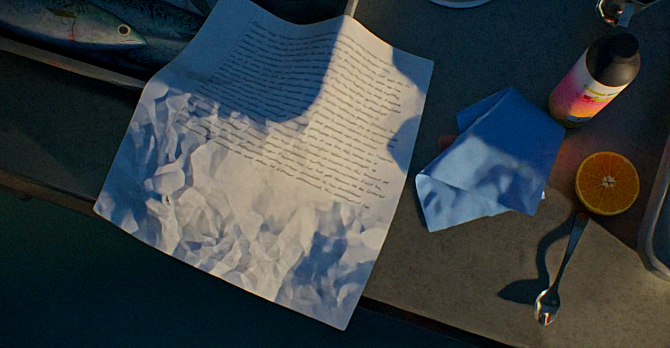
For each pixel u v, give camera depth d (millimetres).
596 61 897
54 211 1899
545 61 1087
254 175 1014
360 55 1036
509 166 1052
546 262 1039
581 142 1068
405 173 1056
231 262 1044
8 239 1886
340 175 1037
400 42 1089
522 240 1044
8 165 1051
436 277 1033
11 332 1848
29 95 1068
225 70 1034
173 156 1004
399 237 1042
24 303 1861
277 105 998
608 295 1033
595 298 1032
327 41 1013
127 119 1064
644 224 983
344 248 1038
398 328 1863
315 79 1002
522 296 1031
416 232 1043
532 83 1082
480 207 1048
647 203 1055
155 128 1003
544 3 1102
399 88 1073
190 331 1855
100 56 1060
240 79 1027
